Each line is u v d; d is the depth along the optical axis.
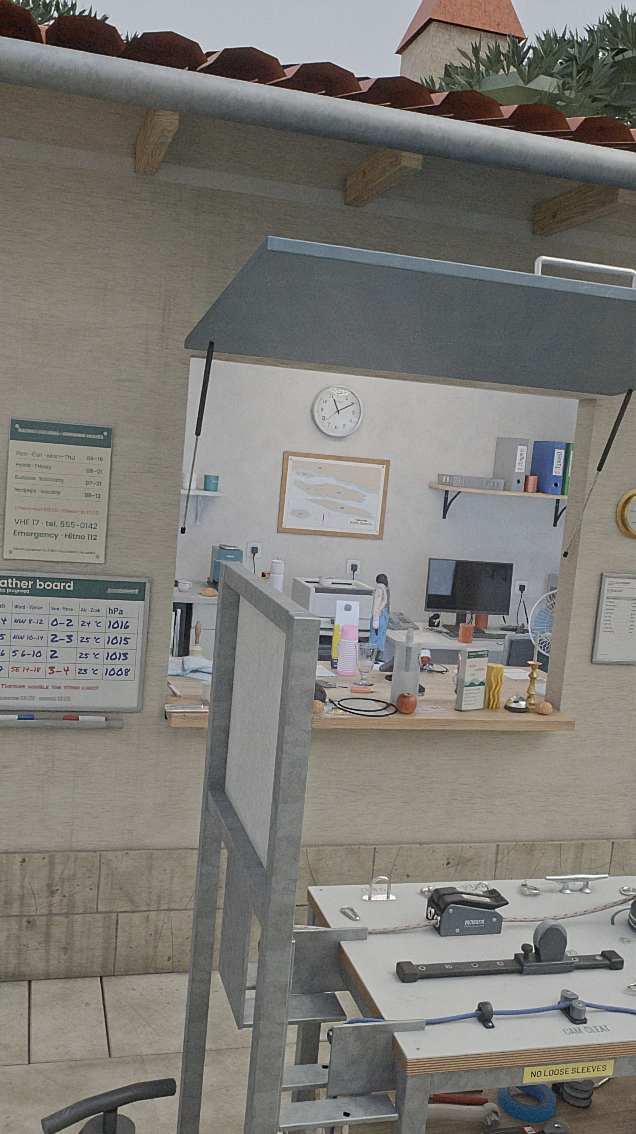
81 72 2.399
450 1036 1.644
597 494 3.620
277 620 1.548
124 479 3.182
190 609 5.588
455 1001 1.751
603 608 3.679
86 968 3.334
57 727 3.225
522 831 3.719
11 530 3.107
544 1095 2.227
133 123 3.052
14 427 3.071
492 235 3.392
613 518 3.649
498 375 3.258
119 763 3.296
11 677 3.165
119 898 3.332
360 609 5.824
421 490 6.340
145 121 2.801
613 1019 1.739
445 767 3.604
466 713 3.534
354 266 2.118
